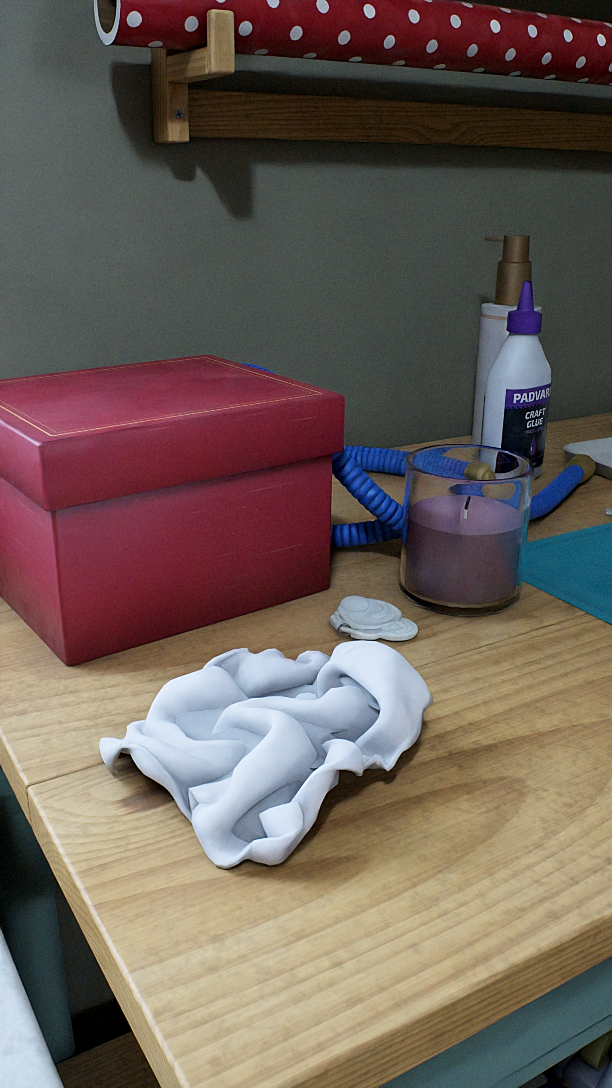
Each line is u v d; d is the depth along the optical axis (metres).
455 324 0.936
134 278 0.751
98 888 0.356
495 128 0.866
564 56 0.777
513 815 0.400
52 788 0.414
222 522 0.546
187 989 0.312
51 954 0.840
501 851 0.378
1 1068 0.282
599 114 0.926
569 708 0.480
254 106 0.740
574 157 0.944
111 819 0.395
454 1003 0.310
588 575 0.638
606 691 0.496
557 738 0.455
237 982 0.315
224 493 0.540
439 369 0.945
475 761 0.437
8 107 0.661
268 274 0.812
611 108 0.948
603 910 0.347
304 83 0.770
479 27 0.724
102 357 0.760
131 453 0.491
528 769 0.431
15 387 0.579
